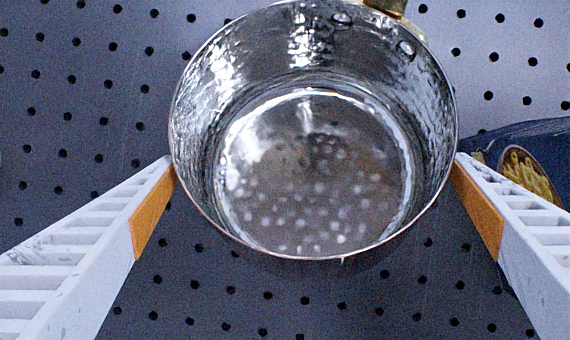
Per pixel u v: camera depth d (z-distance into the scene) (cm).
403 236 15.6
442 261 33.2
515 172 24.9
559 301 9.1
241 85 20.5
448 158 15.3
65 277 9.8
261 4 33.1
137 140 33.7
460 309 33.2
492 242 12.2
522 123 30.9
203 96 18.4
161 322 34.0
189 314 33.9
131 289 34.0
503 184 13.5
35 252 10.7
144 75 33.5
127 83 33.6
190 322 34.5
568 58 32.5
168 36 33.4
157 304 34.0
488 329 33.7
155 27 33.4
